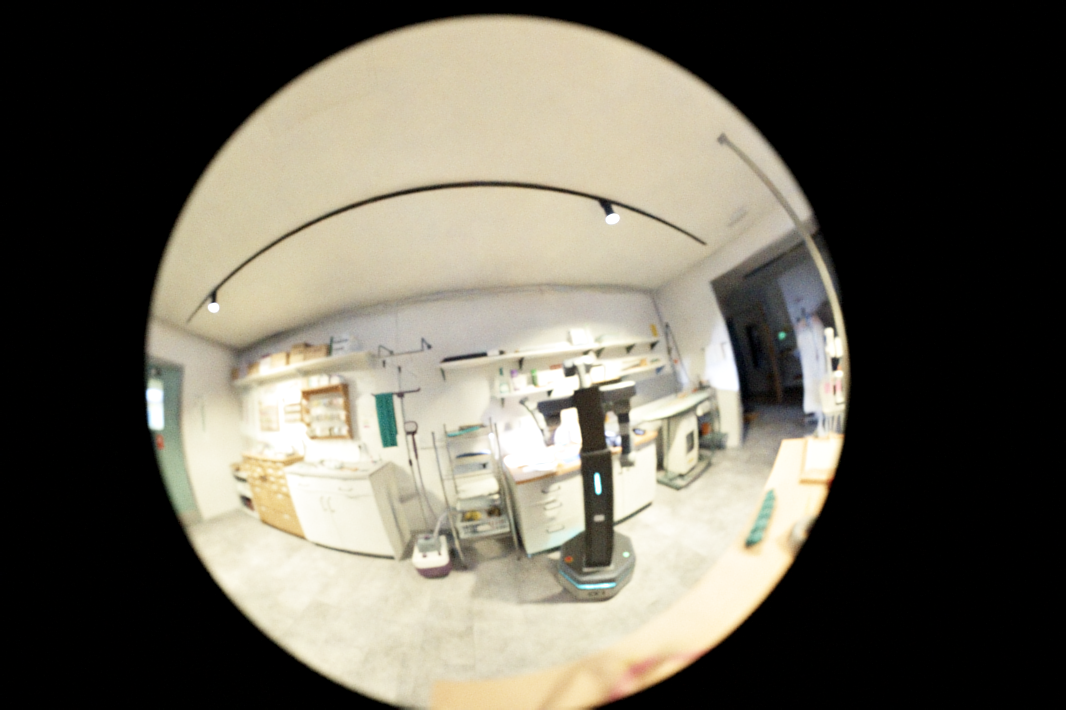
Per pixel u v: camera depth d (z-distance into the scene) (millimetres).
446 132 493
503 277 1904
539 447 1838
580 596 601
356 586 666
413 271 1538
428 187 782
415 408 1774
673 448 1579
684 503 1053
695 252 1374
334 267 1157
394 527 1273
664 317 2378
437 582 886
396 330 1863
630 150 537
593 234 1337
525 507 1149
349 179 567
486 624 522
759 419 1374
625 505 1213
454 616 579
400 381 1801
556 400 973
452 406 1819
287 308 1334
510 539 1402
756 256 995
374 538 1081
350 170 519
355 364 1769
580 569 709
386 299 1851
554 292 2172
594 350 2097
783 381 1407
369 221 899
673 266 1728
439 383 1843
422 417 1767
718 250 1205
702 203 717
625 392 844
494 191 912
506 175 803
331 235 867
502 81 251
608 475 751
